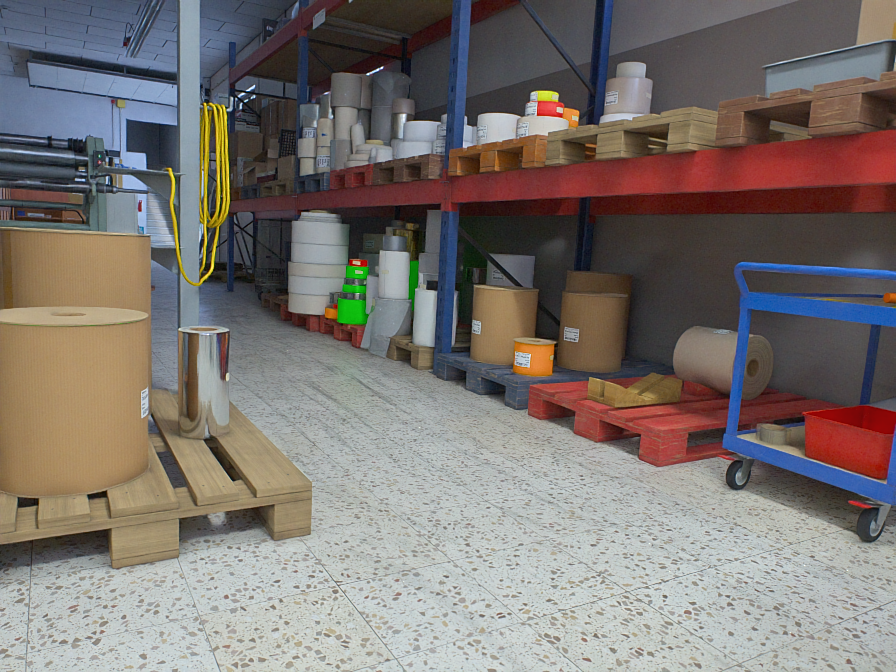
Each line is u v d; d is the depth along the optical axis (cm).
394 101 575.0
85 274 202.9
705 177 236.4
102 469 162.5
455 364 375.3
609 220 440.9
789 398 319.3
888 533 201.0
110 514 154.4
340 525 185.2
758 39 345.6
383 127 590.9
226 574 155.4
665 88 398.3
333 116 569.8
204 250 298.6
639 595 156.4
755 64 347.4
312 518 188.8
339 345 491.8
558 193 304.7
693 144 237.3
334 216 551.0
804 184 205.5
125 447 167.1
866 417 231.3
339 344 496.3
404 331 458.9
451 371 387.6
